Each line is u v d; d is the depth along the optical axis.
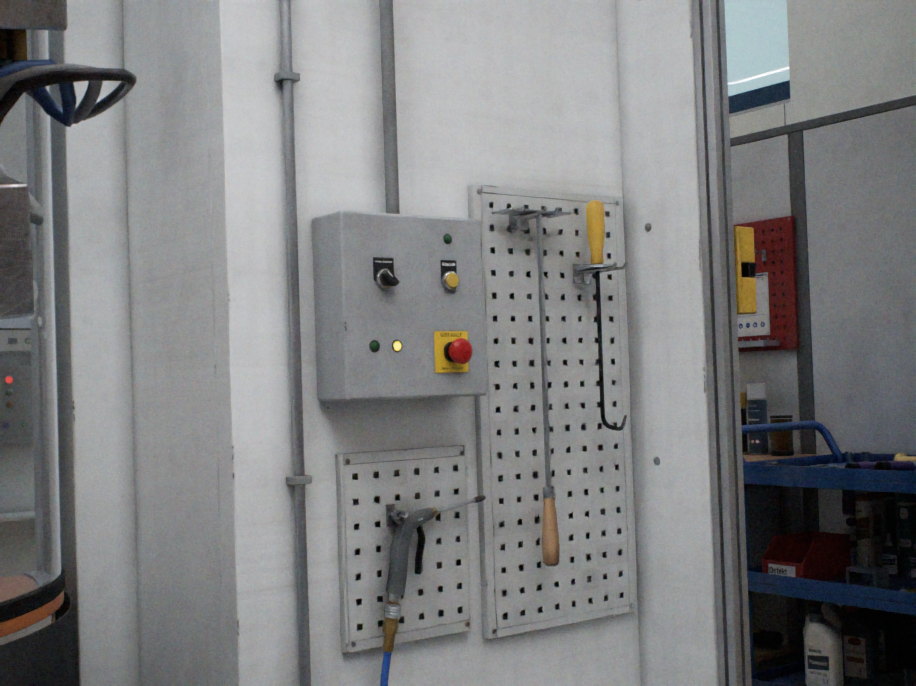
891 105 3.905
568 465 2.118
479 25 2.061
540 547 2.073
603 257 2.188
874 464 3.485
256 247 1.794
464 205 2.027
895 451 3.907
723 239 2.077
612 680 2.180
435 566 1.942
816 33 7.783
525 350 2.071
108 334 2.046
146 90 1.998
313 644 1.823
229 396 1.764
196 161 1.846
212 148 1.801
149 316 1.998
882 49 7.398
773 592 3.581
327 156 1.873
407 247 1.846
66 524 2.036
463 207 2.025
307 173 1.851
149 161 1.991
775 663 4.052
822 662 3.500
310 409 1.837
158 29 1.956
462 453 1.980
